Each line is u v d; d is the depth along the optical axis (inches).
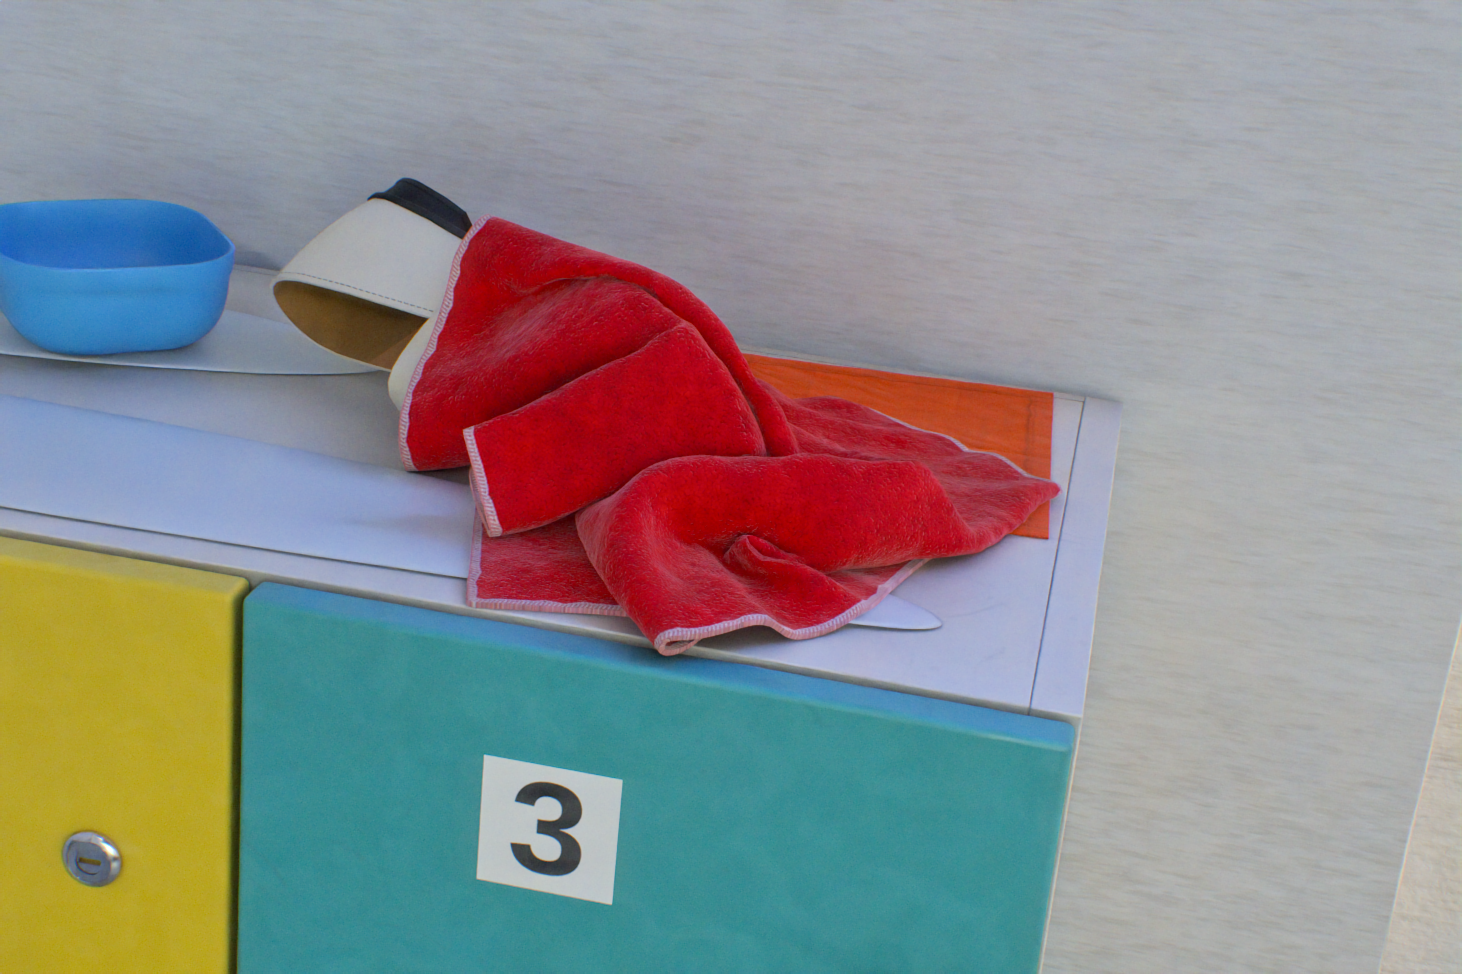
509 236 35.24
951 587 33.20
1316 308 40.59
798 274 42.31
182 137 43.85
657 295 34.13
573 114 42.06
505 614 31.07
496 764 31.04
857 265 42.01
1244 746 44.03
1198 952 45.91
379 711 31.13
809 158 41.45
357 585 31.44
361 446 36.12
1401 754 43.43
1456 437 40.95
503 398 34.15
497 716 30.77
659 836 30.95
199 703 31.67
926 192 41.24
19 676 32.10
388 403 37.97
